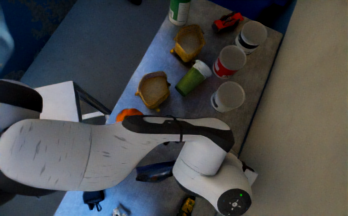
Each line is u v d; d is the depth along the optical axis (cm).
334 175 34.8
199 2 94.0
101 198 69.7
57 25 179.8
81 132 28.7
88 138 28.6
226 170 42.9
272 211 45.9
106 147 29.3
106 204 71.7
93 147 28.3
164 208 72.5
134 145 31.1
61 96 86.8
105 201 71.9
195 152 40.7
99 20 185.1
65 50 176.3
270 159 57.0
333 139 38.7
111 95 169.1
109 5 189.4
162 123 34.7
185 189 42.7
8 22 135.8
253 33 78.6
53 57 174.2
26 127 25.5
